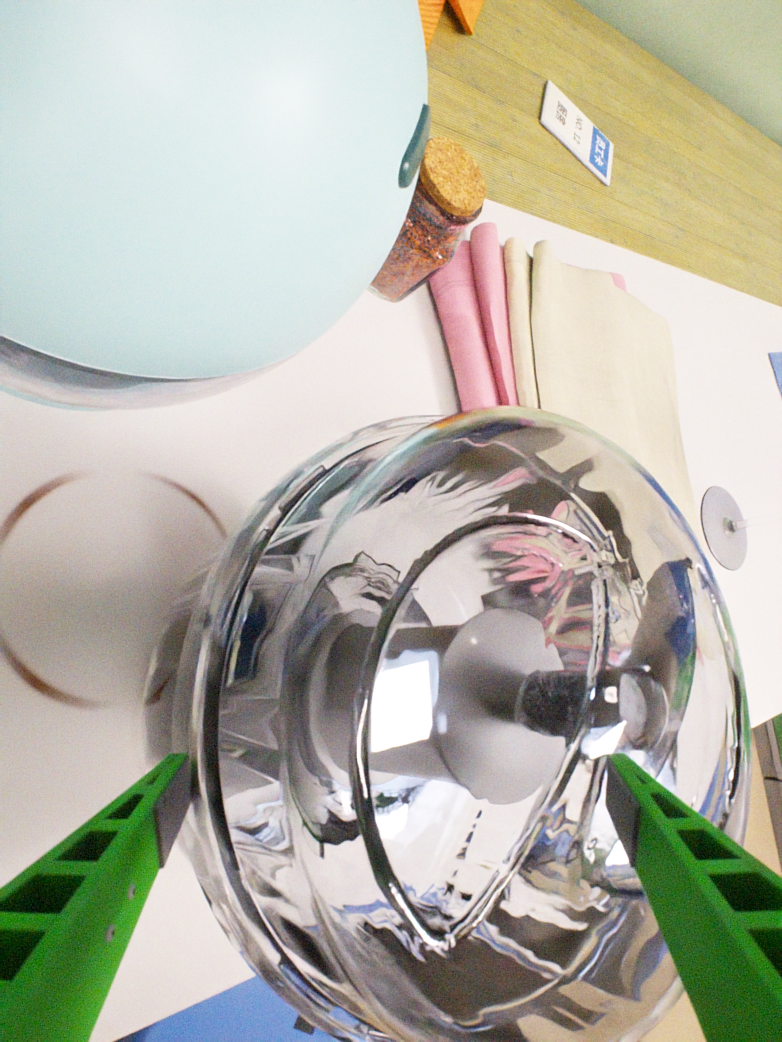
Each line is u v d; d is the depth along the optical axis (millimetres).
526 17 593
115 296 163
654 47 753
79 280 157
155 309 169
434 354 426
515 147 531
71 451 282
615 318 497
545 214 535
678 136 734
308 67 150
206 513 312
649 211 647
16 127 132
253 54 141
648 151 678
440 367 426
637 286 602
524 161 534
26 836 241
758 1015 81
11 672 251
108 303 164
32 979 81
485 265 420
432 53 494
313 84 152
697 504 579
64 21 125
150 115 137
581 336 482
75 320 168
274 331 198
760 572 622
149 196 146
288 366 357
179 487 306
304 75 150
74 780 255
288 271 179
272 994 541
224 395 331
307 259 180
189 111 140
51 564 268
